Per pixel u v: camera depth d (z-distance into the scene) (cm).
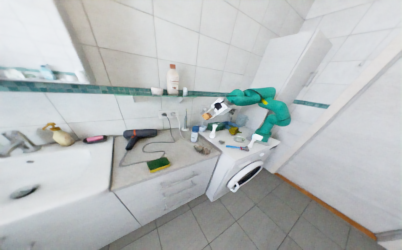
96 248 65.7
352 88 84.3
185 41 62.8
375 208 94.6
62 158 56.9
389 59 70.3
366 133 89.3
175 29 57.4
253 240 85.7
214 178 91.9
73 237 48.4
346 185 105.4
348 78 85.1
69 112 56.6
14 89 44.2
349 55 82.3
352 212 106.5
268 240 86.6
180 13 54.7
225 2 61.0
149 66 61.5
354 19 77.3
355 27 77.7
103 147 61.4
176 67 68.6
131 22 48.7
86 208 41.7
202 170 73.1
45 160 53.9
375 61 74.3
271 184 137.9
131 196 51.3
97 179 43.0
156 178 52.5
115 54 52.2
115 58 53.0
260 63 99.7
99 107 61.6
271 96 65.2
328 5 85.2
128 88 62.9
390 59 70.1
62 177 53.4
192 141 77.5
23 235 35.2
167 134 85.1
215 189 95.2
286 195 125.6
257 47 89.2
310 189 130.4
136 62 57.7
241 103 58.0
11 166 48.9
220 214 100.4
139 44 54.2
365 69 78.0
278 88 92.8
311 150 120.8
